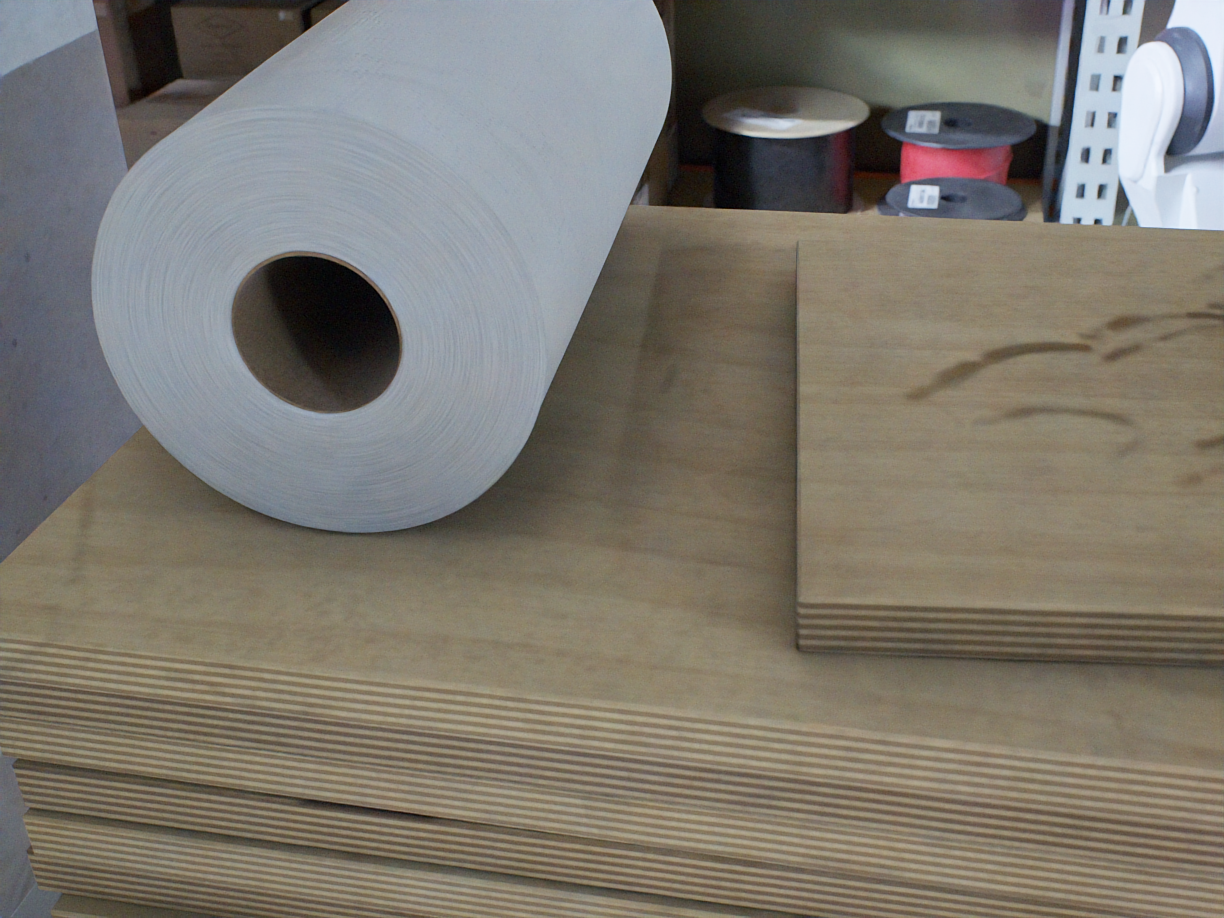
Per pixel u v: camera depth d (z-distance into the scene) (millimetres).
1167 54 1608
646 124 472
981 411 385
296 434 358
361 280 413
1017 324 431
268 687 331
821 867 327
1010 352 413
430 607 344
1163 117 1622
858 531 337
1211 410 381
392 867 356
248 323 355
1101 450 365
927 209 2171
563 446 408
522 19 412
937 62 2581
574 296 368
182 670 334
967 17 2532
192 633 338
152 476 402
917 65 2592
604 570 354
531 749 328
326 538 372
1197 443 365
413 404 348
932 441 372
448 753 334
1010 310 439
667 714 309
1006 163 2401
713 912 340
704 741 310
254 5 2506
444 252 327
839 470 361
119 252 341
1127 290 449
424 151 316
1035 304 442
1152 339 419
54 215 576
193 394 357
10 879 585
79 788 369
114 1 2640
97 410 617
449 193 320
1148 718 300
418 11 390
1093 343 418
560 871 347
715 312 483
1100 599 311
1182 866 303
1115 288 450
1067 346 415
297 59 354
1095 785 294
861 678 315
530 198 344
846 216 555
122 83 2696
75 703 354
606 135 415
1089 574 319
